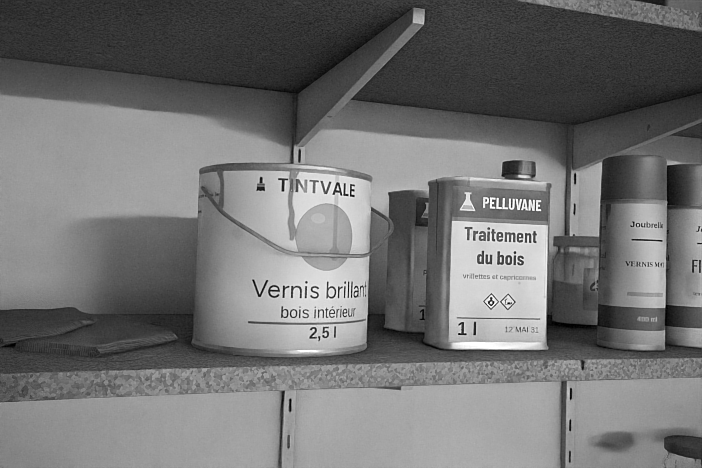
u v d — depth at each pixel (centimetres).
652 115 100.0
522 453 112.9
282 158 100.3
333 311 59.7
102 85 92.2
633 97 95.9
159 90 94.6
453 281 66.1
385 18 67.1
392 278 82.9
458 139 110.2
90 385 48.9
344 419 102.7
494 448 111.2
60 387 48.2
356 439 103.2
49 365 50.6
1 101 88.1
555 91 93.7
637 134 102.6
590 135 112.2
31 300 88.7
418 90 95.5
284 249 56.9
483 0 61.7
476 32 70.4
